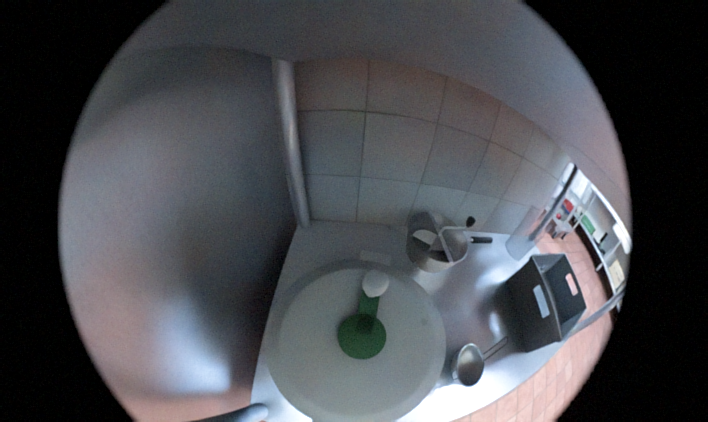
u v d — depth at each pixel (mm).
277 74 236
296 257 474
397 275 260
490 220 575
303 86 320
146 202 92
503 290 372
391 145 424
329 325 189
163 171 110
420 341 174
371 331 174
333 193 561
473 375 204
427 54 111
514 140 317
